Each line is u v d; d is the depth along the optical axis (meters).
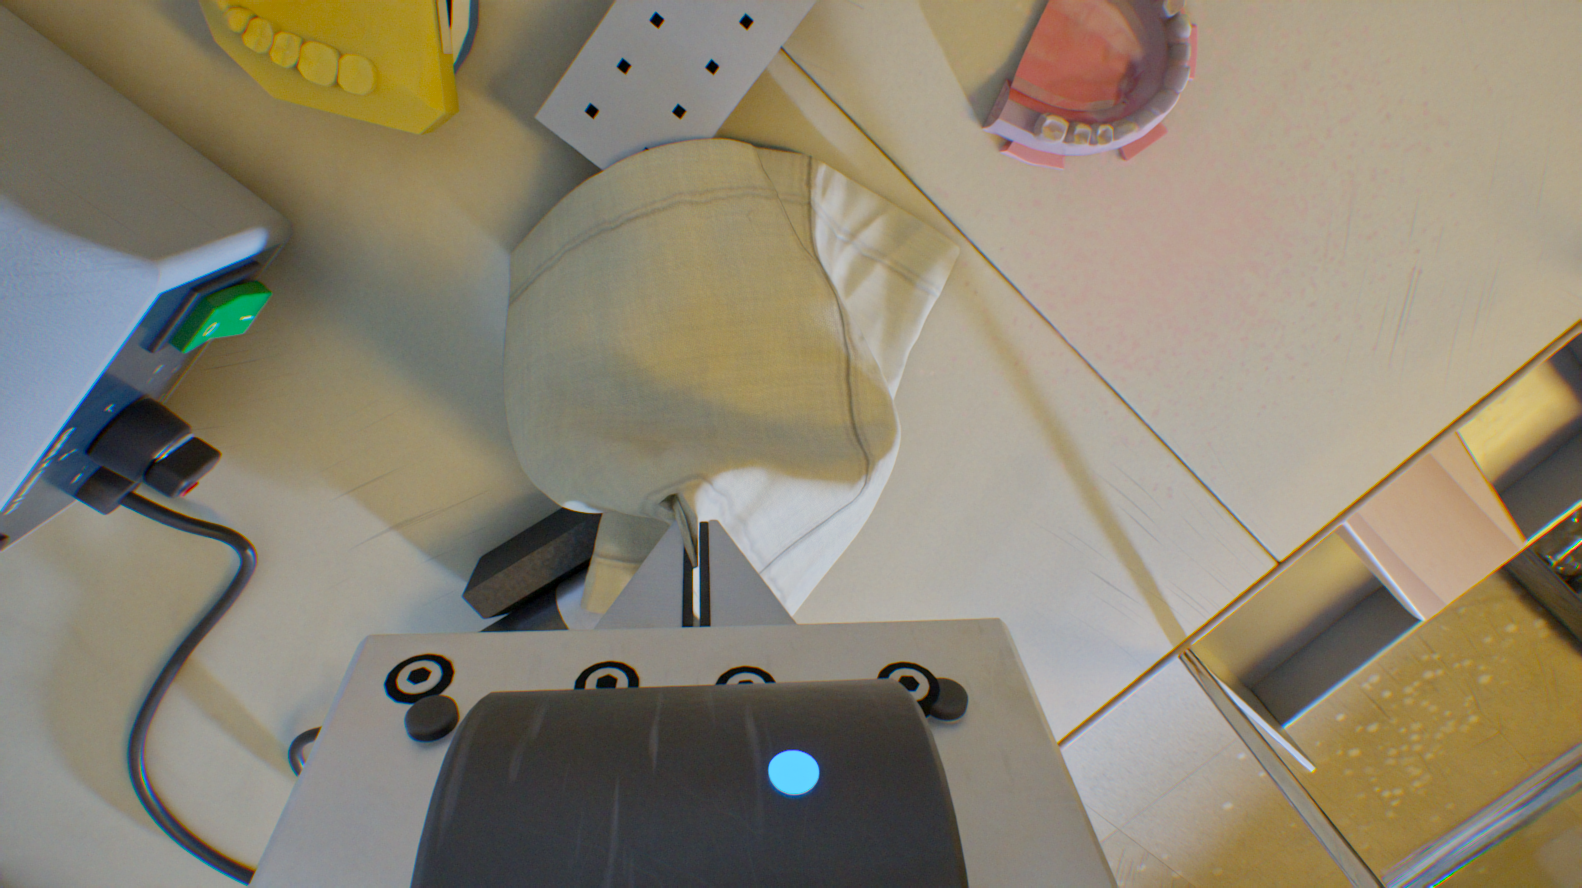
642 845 0.072
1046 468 0.345
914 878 0.072
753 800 0.076
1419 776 1.583
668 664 0.116
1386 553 0.386
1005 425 0.336
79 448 0.251
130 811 0.369
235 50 0.233
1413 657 1.469
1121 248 0.313
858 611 0.363
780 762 0.079
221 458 0.313
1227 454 0.350
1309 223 0.315
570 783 0.076
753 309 0.253
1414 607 0.411
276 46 0.223
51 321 0.204
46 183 0.202
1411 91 0.300
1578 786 0.261
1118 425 0.340
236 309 0.253
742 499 0.208
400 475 0.321
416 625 0.347
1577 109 0.308
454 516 0.330
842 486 0.238
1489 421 0.439
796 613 0.361
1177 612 0.379
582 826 0.073
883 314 0.307
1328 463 0.356
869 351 0.271
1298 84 0.296
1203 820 1.575
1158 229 0.311
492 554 0.332
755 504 0.213
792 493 0.221
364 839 0.092
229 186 0.262
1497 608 1.444
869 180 0.295
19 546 0.319
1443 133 0.307
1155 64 0.280
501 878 0.069
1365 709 1.505
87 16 0.256
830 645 0.121
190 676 0.346
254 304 0.259
